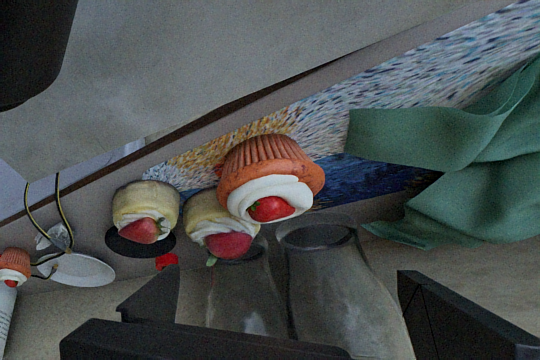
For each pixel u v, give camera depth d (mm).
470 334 74
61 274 652
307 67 190
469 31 186
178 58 203
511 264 281
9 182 1091
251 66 197
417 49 199
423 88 217
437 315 88
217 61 199
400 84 218
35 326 779
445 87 214
